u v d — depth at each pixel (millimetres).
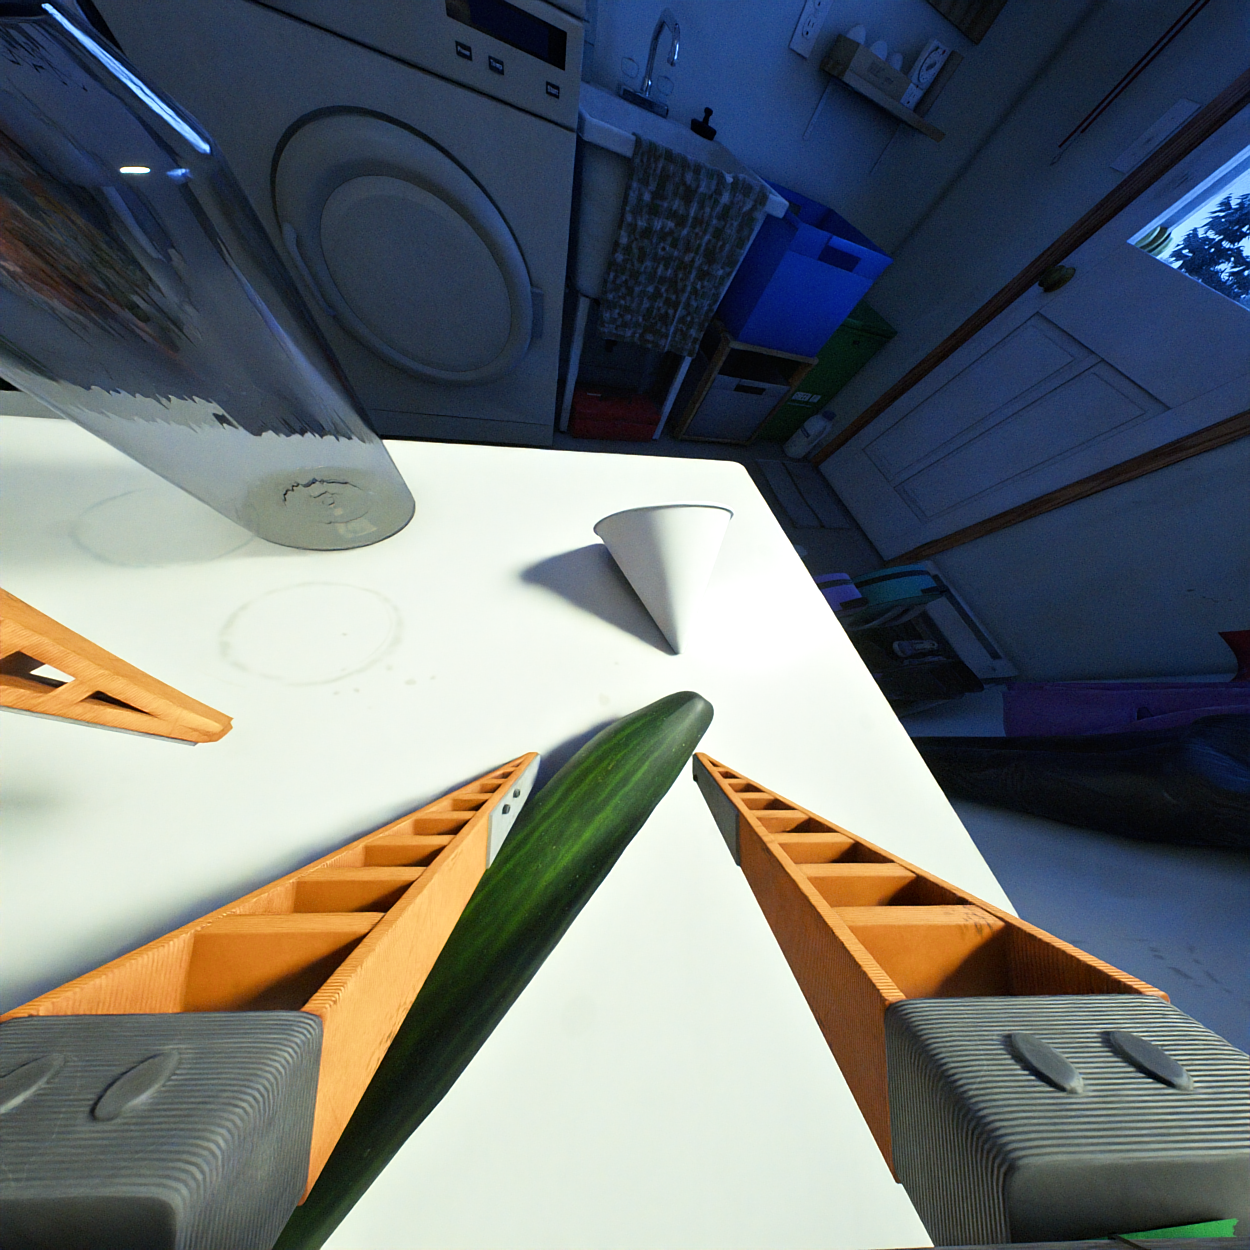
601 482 218
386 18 491
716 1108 106
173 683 116
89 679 52
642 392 1638
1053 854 381
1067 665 1171
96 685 52
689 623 165
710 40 833
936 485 1414
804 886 56
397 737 126
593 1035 106
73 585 120
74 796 99
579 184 773
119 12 454
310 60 511
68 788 99
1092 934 282
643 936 120
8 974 83
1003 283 1133
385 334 848
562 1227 88
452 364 951
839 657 206
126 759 105
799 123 992
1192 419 884
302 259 691
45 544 124
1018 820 455
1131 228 909
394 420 1122
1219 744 346
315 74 522
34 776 98
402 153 589
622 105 849
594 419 1376
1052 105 981
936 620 1455
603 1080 102
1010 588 1265
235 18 472
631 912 122
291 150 570
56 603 117
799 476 1805
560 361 1535
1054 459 1114
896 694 1041
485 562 169
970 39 907
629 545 148
